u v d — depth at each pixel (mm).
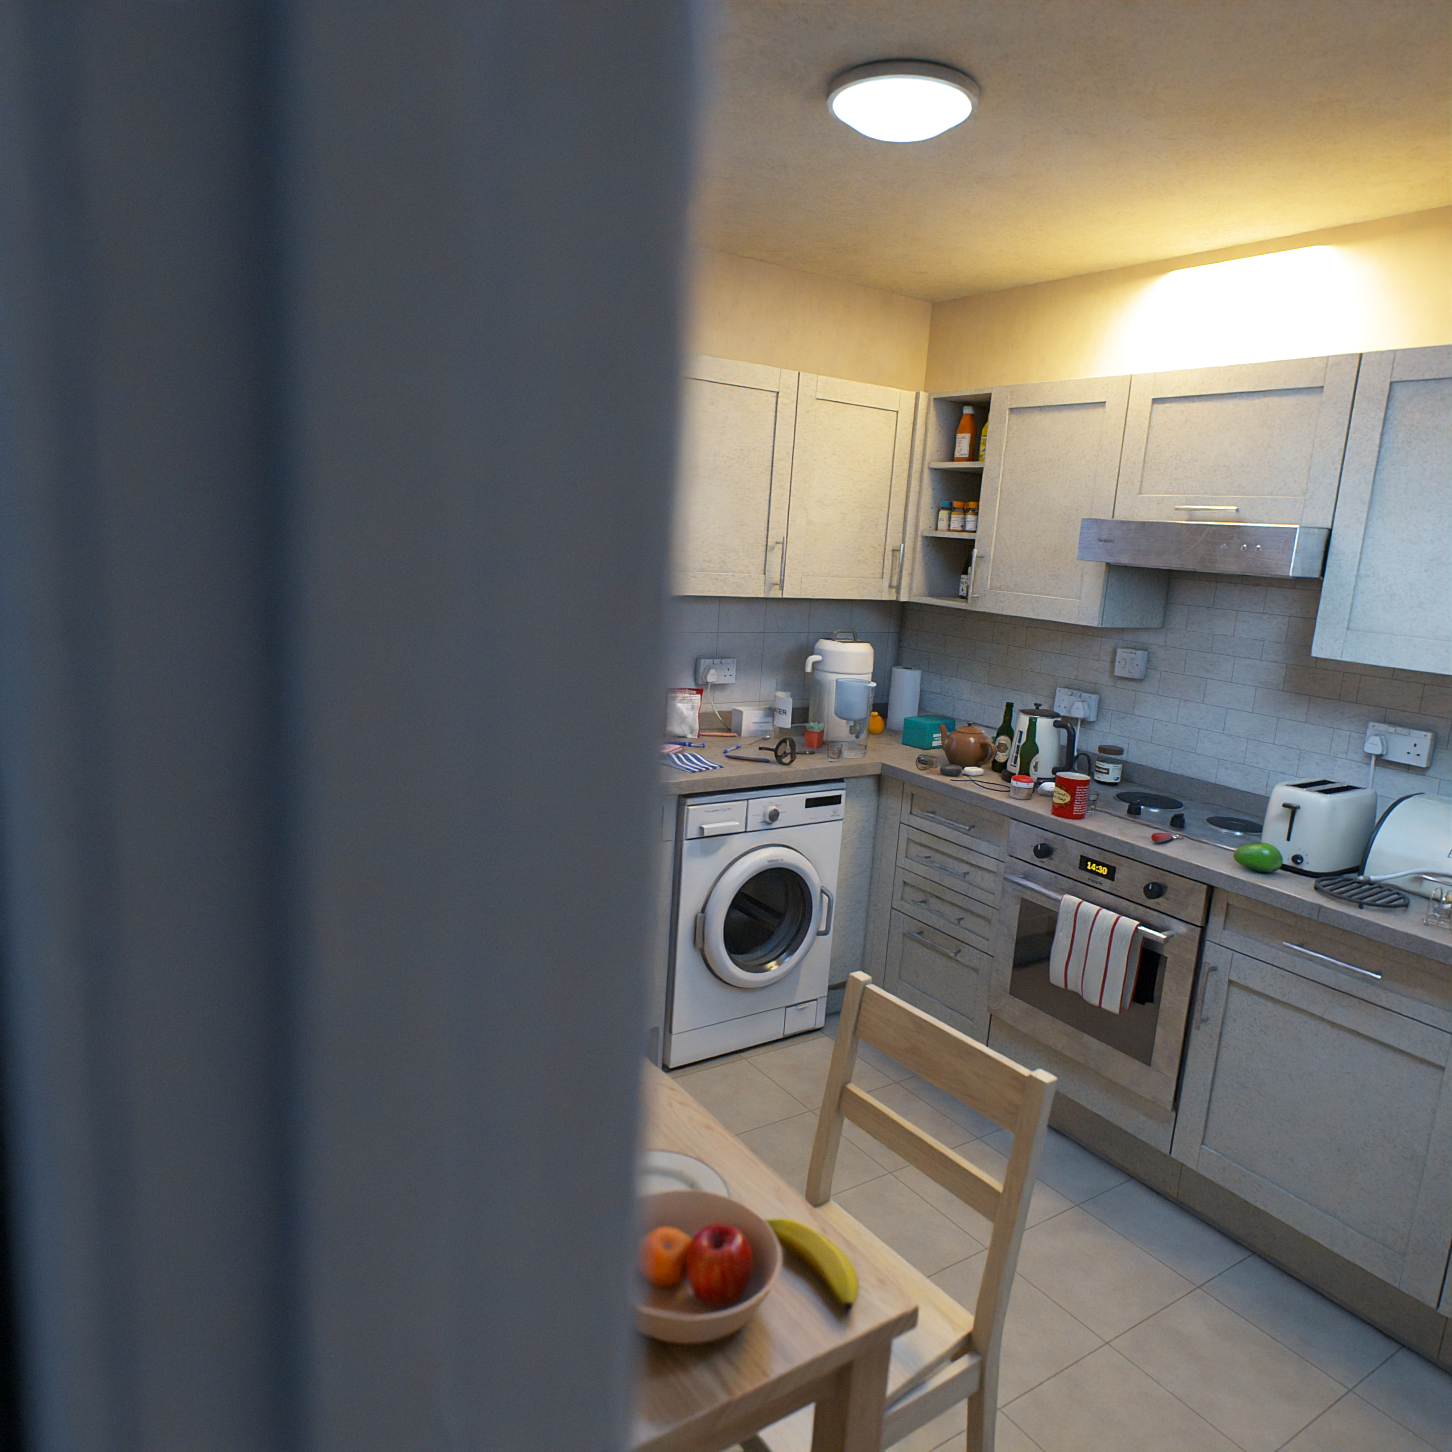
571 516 199
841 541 3464
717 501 3165
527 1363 232
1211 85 1952
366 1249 192
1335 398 2428
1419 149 2181
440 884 186
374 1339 196
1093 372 3333
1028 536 3189
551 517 197
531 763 205
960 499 3670
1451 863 2278
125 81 148
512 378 188
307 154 152
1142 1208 2628
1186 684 3114
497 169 179
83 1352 184
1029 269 3329
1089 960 2640
